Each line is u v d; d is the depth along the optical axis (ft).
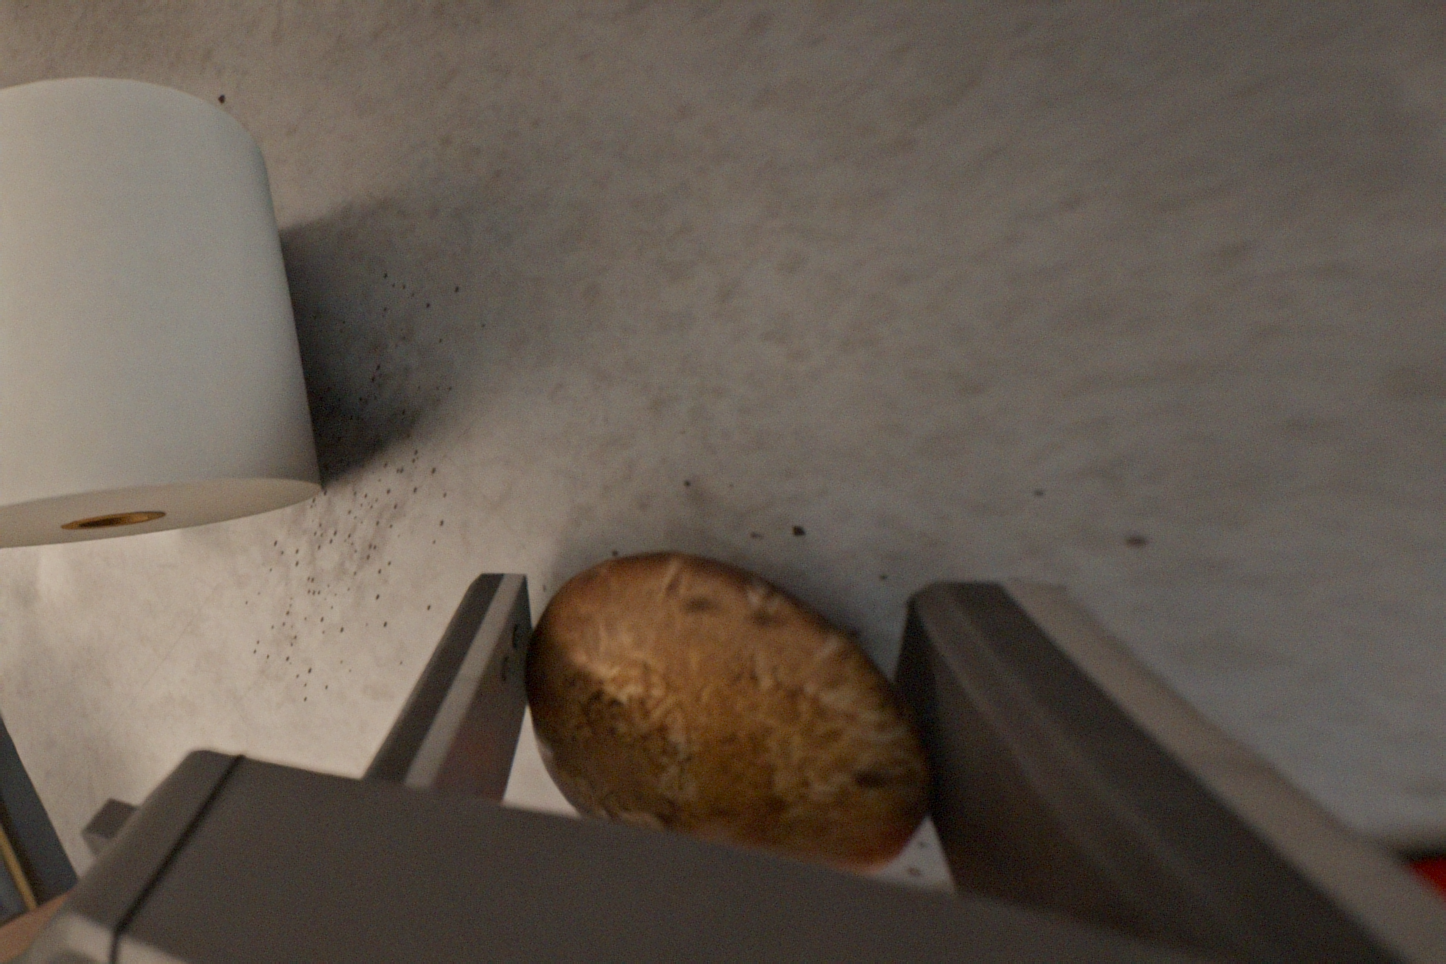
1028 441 0.270
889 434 0.291
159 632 0.571
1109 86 0.261
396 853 0.174
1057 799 0.172
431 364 0.424
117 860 0.206
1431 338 0.232
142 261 0.312
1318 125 0.241
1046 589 0.233
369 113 0.436
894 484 0.291
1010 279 0.271
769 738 0.239
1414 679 0.236
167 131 0.323
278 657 0.503
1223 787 0.164
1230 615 0.250
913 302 0.286
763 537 0.320
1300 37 0.243
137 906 0.187
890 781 0.228
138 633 0.585
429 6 0.406
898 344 0.289
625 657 0.270
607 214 0.355
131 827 0.220
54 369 0.305
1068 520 0.266
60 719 0.650
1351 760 0.242
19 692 0.685
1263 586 0.247
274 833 0.194
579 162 0.361
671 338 0.340
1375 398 0.237
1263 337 0.245
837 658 0.234
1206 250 0.250
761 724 0.240
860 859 0.238
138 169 0.315
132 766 0.596
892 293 0.289
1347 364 0.239
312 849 0.185
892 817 0.231
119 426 0.304
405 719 0.271
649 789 0.270
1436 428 0.232
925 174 0.283
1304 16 0.243
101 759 0.619
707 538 0.336
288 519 0.493
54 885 5.122
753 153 0.315
